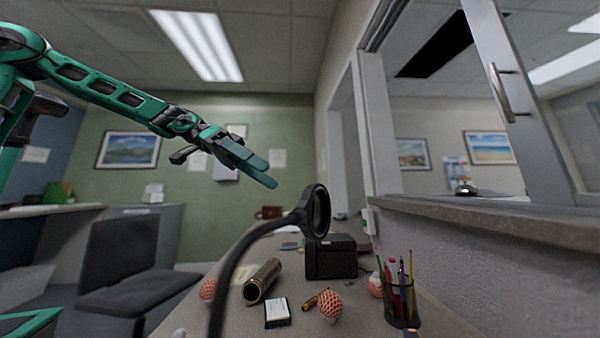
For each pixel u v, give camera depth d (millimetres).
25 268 2009
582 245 235
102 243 1209
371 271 739
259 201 2639
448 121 3301
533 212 329
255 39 2016
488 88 3154
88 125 2731
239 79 2758
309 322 478
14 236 2067
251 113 3013
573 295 277
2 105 397
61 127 2488
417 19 1810
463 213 394
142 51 2155
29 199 2086
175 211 2345
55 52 444
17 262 2092
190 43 2057
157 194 2260
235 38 1997
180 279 1267
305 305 524
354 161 2934
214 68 2494
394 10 868
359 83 1086
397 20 938
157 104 517
